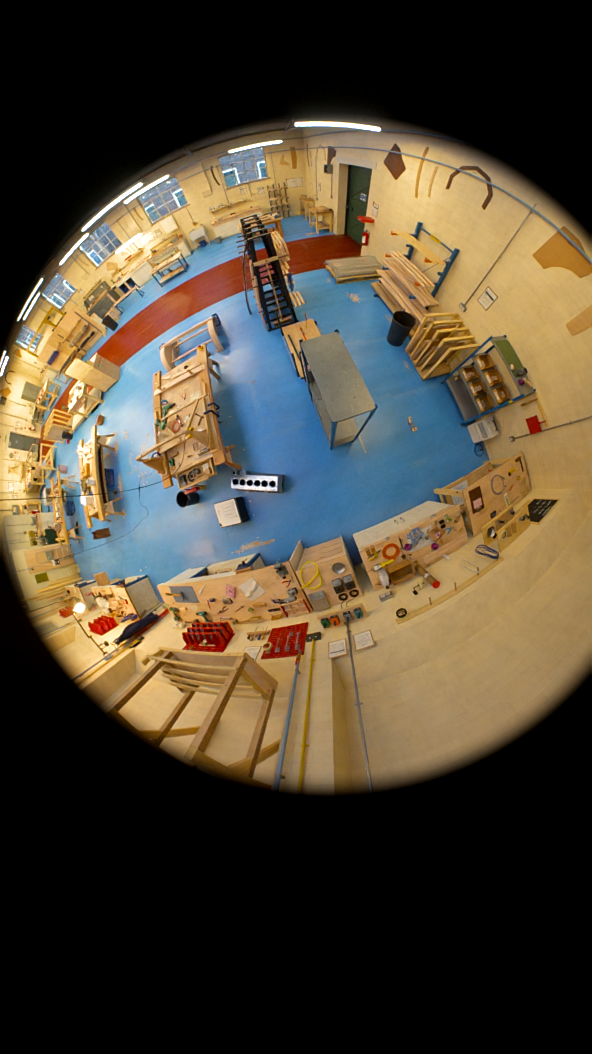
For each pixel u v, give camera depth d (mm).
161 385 2549
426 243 1919
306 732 393
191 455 2382
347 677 960
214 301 3500
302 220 4191
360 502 2933
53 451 2988
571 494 1299
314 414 3103
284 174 2257
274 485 2809
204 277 3689
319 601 1847
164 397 2518
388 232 2398
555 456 1587
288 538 2856
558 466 1557
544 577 942
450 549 1940
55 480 2845
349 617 1465
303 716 530
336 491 2953
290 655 1181
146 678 383
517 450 2298
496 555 1350
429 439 3064
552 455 1637
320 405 2509
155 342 3376
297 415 3101
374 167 1104
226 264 3753
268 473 2982
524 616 763
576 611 402
